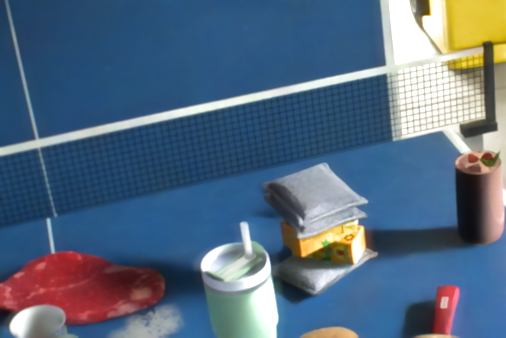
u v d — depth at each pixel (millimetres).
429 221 1912
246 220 1956
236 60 2355
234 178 2085
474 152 1827
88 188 2363
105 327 1714
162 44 2291
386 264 1812
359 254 1793
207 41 2319
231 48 2341
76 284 1790
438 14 4334
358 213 1725
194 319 1719
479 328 1652
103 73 2275
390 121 2525
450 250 1833
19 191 2316
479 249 1829
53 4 2188
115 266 1829
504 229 1874
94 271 1819
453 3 4044
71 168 2333
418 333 1652
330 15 2381
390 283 1766
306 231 1691
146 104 2331
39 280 1804
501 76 4112
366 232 1897
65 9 2199
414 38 4463
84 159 2335
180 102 2353
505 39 4150
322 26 2385
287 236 1745
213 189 2055
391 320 1684
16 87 2229
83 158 2333
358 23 2408
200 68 2337
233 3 2304
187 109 2008
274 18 2345
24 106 2249
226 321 1513
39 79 2238
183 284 1802
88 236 1945
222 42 2330
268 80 2395
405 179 2038
